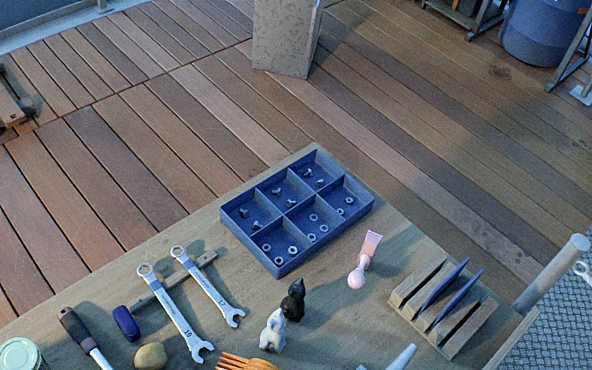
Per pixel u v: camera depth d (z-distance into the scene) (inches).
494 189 94.01
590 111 113.92
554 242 87.55
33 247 74.83
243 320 37.86
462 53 122.07
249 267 40.82
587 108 114.50
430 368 37.20
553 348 74.02
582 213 92.85
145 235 78.58
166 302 37.31
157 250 40.83
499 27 132.52
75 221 78.68
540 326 76.22
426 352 37.98
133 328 34.59
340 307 39.51
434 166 96.06
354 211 45.66
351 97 106.39
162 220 80.72
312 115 101.26
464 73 116.82
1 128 89.18
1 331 34.91
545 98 114.63
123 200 82.34
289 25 99.42
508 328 40.08
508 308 41.26
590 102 115.50
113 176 85.32
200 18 118.23
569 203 94.51
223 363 34.56
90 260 74.68
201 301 38.44
